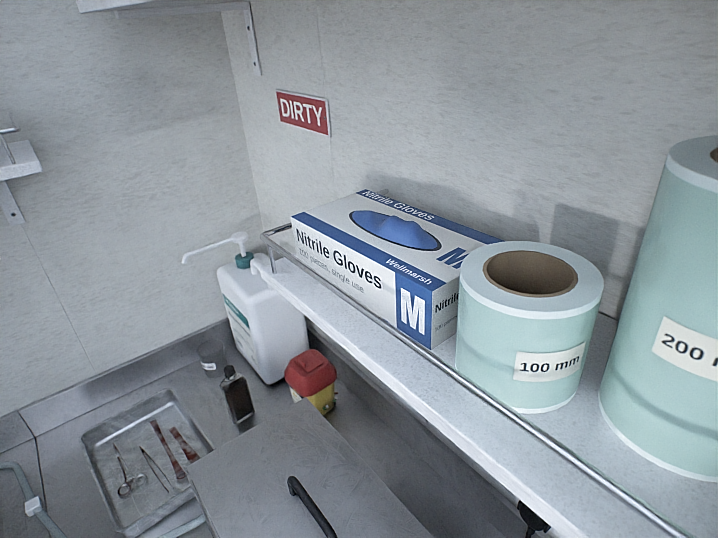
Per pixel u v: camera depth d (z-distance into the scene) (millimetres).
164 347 1089
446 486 817
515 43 428
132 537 766
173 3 557
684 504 286
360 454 886
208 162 997
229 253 1114
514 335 319
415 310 420
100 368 1024
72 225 881
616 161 393
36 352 929
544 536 655
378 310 472
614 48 363
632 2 342
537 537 662
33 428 970
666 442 298
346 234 497
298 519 513
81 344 979
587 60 382
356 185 734
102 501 837
